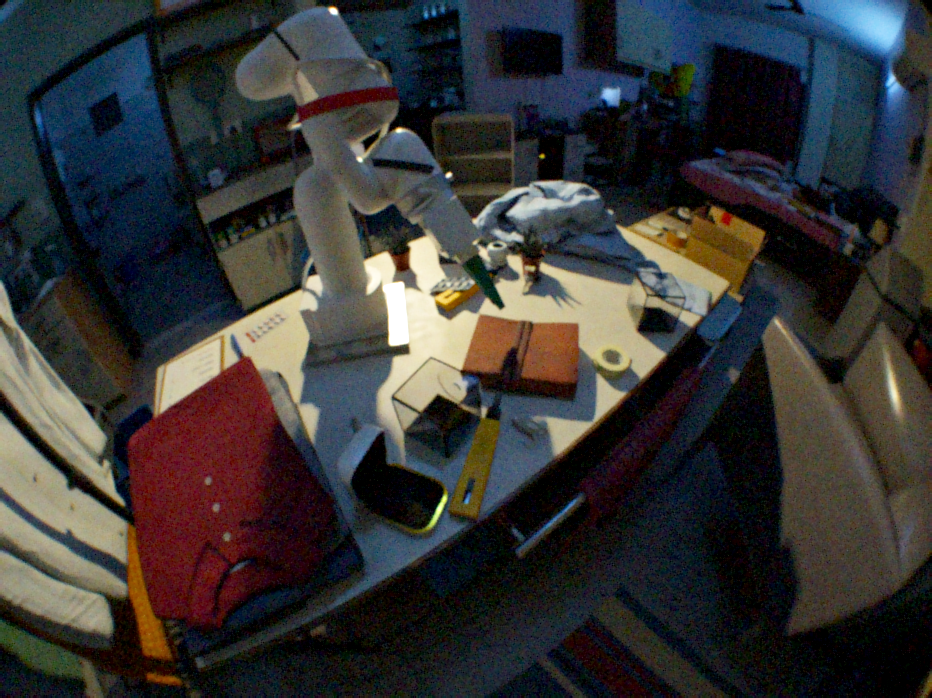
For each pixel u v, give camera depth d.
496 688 0.662
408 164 0.385
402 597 0.754
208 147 1.488
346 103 0.321
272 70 0.297
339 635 0.781
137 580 0.455
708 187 2.381
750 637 0.482
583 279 0.691
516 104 2.604
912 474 0.326
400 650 0.757
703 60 3.577
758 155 2.231
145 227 2.969
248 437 0.351
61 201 0.949
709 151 4.487
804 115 2.700
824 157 2.706
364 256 1.806
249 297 1.911
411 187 0.398
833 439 0.398
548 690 0.639
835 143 2.408
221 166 1.563
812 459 0.450
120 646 0.257
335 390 0.517
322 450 0.440
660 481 1.079
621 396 0.473
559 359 0.487
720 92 3.638
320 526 0.281
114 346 1.534
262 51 0.276
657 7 2.578
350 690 0.651
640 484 1.084
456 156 2.136
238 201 1.562
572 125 3.107
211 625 0.209
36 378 0.291
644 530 0.962
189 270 2.696
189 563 0.249
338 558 0.299
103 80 1.526
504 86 2.427
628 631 0.732
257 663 0.672
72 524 0.269
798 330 1.566
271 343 0.610
